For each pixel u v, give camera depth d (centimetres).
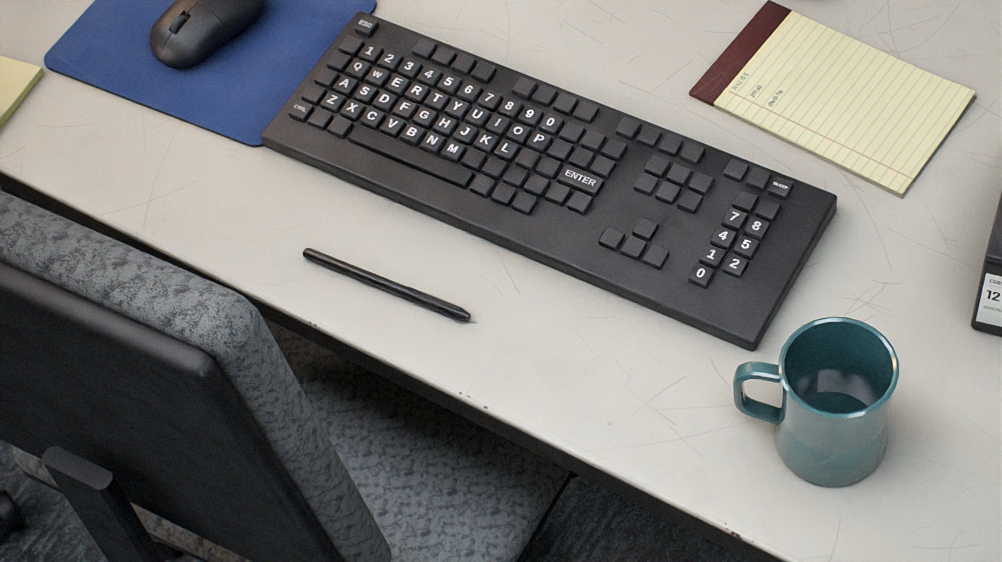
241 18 146.6
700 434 124.5
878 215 135.9
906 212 136.0
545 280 132.9
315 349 163.3
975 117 141.6
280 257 134.8
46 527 204.7
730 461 123.2
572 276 133.1
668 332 129.8
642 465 123.1
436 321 130.9
